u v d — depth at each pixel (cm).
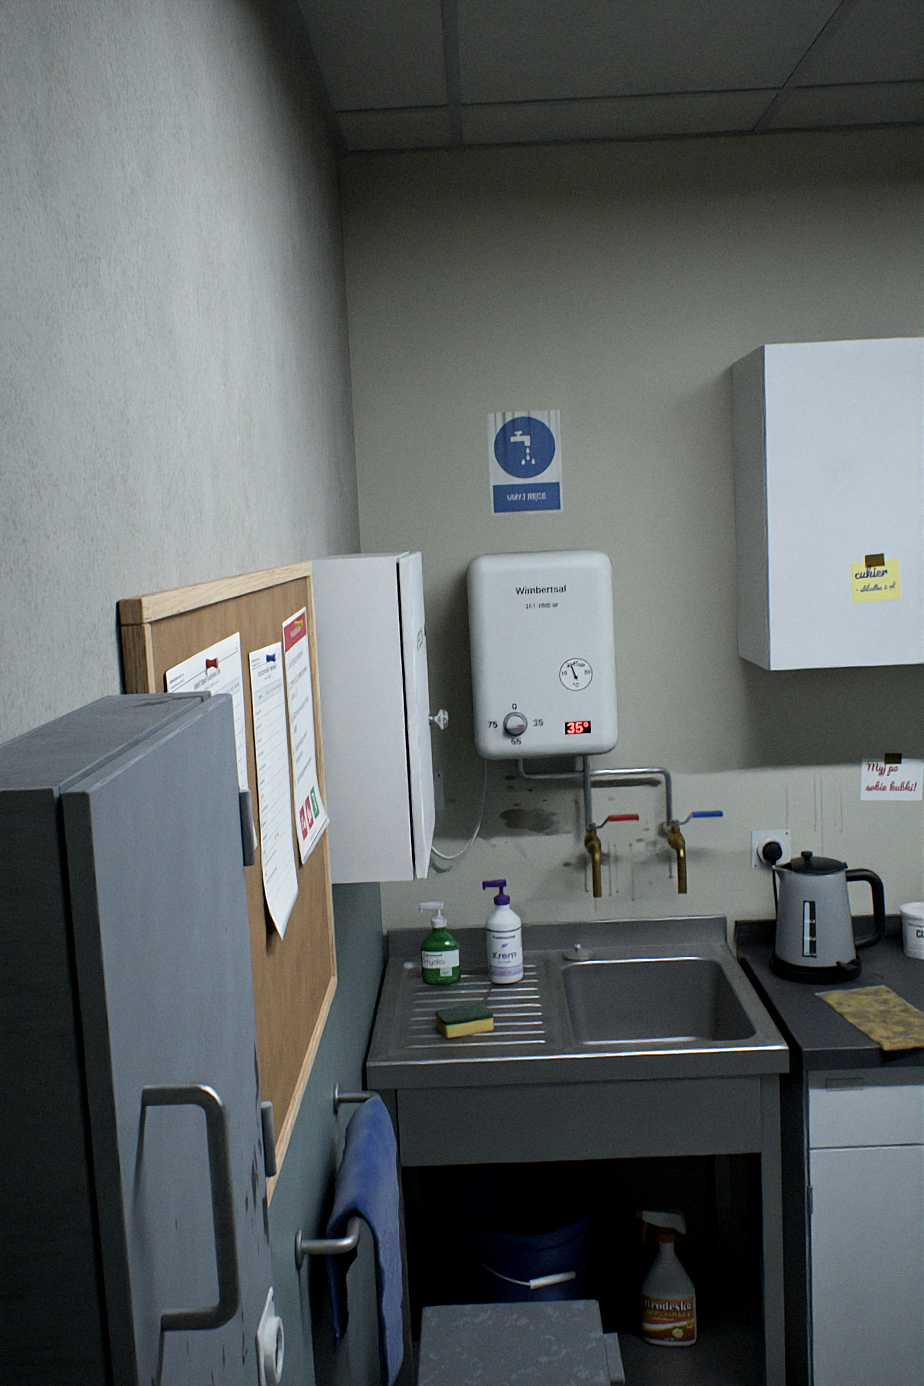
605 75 224.8
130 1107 57.7
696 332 268.3
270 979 135.6
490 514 273.2
